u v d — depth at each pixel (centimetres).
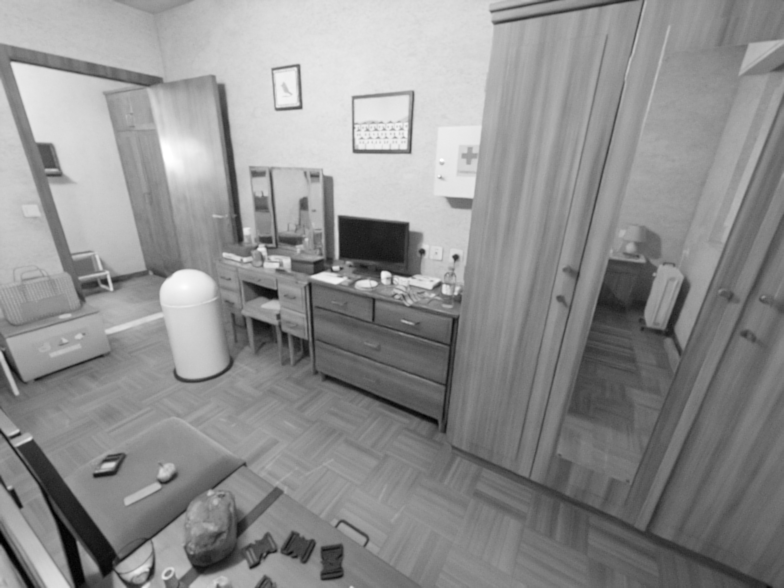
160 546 91.2
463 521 149.3
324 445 187.5
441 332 173.9
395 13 182.2
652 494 130.5
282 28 220.8
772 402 104.5
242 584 83.5
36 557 63.7
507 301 138.2
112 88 384.8
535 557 136.2
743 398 107.9
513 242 130.2
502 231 131.1
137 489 107.5
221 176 270.8
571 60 105.4
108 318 328.8
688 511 126.1
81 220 385.6
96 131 380.7
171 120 284.5
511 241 130.5
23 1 220.0
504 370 147.9
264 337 301.2
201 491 111.1
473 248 139.5
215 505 92.2
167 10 270.2
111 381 236.3
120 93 360.8
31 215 242.7
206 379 238.8
